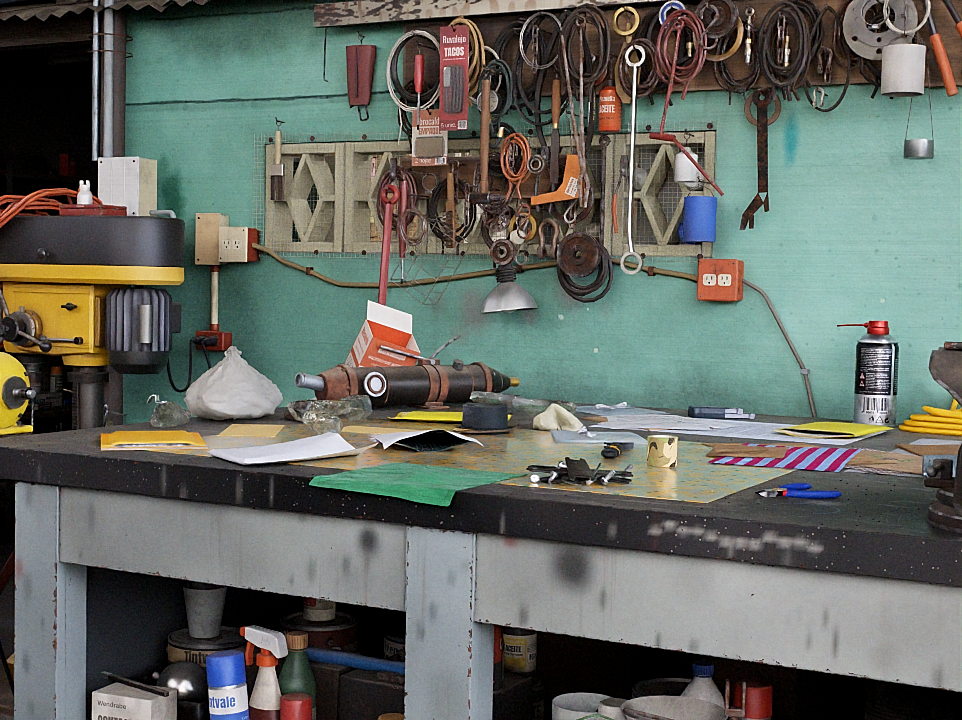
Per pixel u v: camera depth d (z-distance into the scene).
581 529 2.046
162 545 2.426
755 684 2.381
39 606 2.555
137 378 4.558
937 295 3.415
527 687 2.648
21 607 2.575
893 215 3.455
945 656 1.839
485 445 2.750
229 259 4.268
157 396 2.997
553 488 2.190
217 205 4.386
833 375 3.537
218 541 2.371
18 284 4.057
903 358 3.457
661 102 3.715
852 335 3.512
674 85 3.533
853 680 3.027
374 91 4.113
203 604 2.876
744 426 3.247
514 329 3.936
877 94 3.462
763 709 2.362
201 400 3.058
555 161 3.711
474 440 2.626
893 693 2.724
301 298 4.256
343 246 4.196
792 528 1.904
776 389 3.604
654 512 1.993
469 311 3.998
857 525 1.910
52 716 2.551
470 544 2.146
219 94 4.366
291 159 4.368
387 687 2.593
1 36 4.892
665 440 2.471
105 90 4.395
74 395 4.017
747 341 3.634
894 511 2.041
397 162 4.122
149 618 2.899
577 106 3.824
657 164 3.740
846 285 3.514
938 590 1.840
